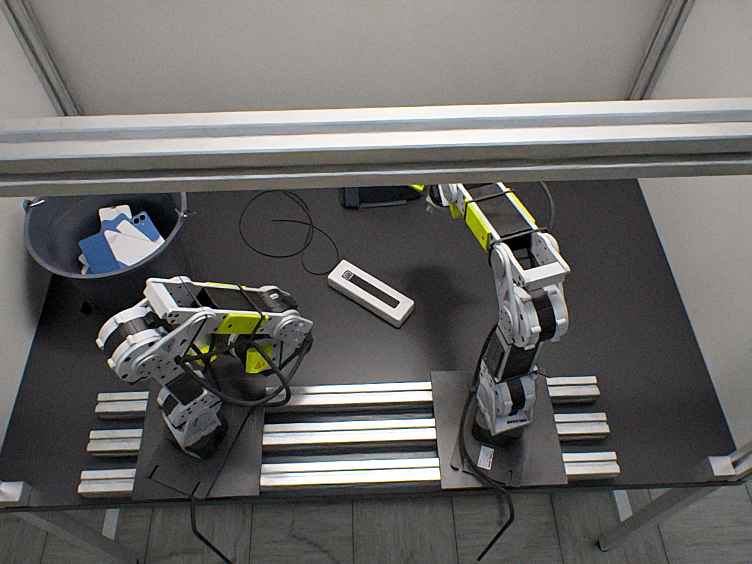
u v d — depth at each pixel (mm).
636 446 1200
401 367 1295
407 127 436
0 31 1249
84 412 1245
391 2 1314
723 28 1196
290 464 1145
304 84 1483
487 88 1512
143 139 435
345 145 418
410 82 1489
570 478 1152
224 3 1303
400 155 424
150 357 824
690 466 1178
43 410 1248
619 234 1483
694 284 1328
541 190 1560
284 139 422
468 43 1404
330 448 1196
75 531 1406
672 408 1242
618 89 1528
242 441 1163
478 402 1113
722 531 1828
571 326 1346
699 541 1814
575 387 1232
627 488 1179
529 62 1453
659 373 1284
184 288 878
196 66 1430
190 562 1791
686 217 1352
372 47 1404
